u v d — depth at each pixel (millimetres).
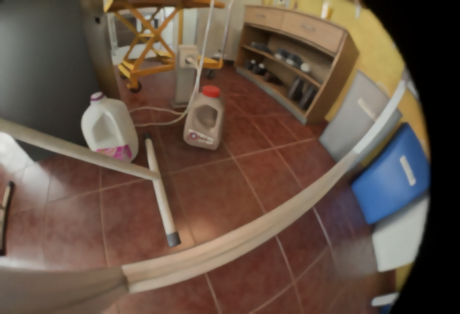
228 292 280
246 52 1036
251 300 260
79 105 381
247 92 910
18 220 321
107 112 325
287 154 563
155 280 137
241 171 498
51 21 122
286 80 982
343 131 464
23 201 370
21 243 277
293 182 477
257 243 163
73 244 324
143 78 972
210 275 309
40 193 402
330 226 361
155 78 967
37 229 324
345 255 275
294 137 646
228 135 602
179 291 284
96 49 308
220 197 437
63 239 326
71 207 389
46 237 317
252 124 667
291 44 712
